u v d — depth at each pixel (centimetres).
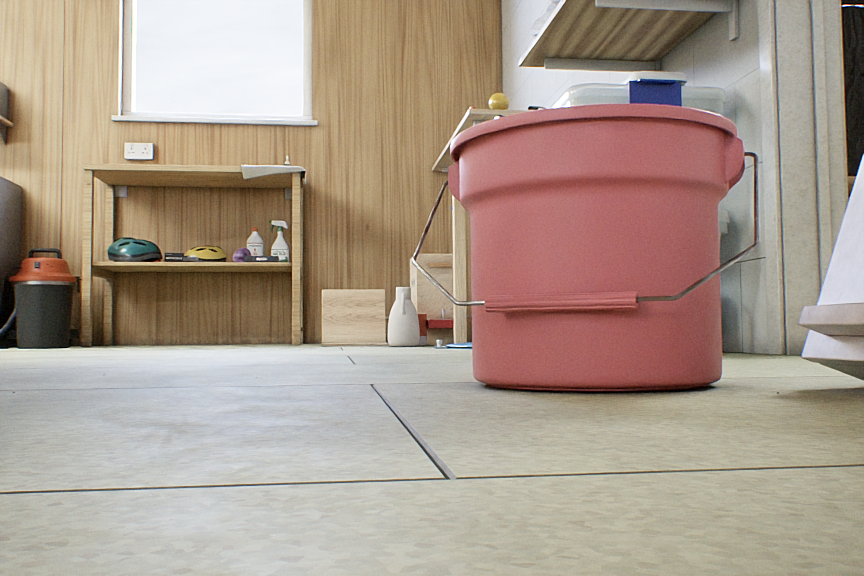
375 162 463.1
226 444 42.4
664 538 22.5
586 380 74.0
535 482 31.0
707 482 30.7
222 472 33.8
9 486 31.1
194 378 106.3
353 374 113.1
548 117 74.2
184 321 444.4
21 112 439.5
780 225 182.3
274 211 454.1
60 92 442.8
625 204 74.5
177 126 449.8
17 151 438.1
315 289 454.6
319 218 457.1
